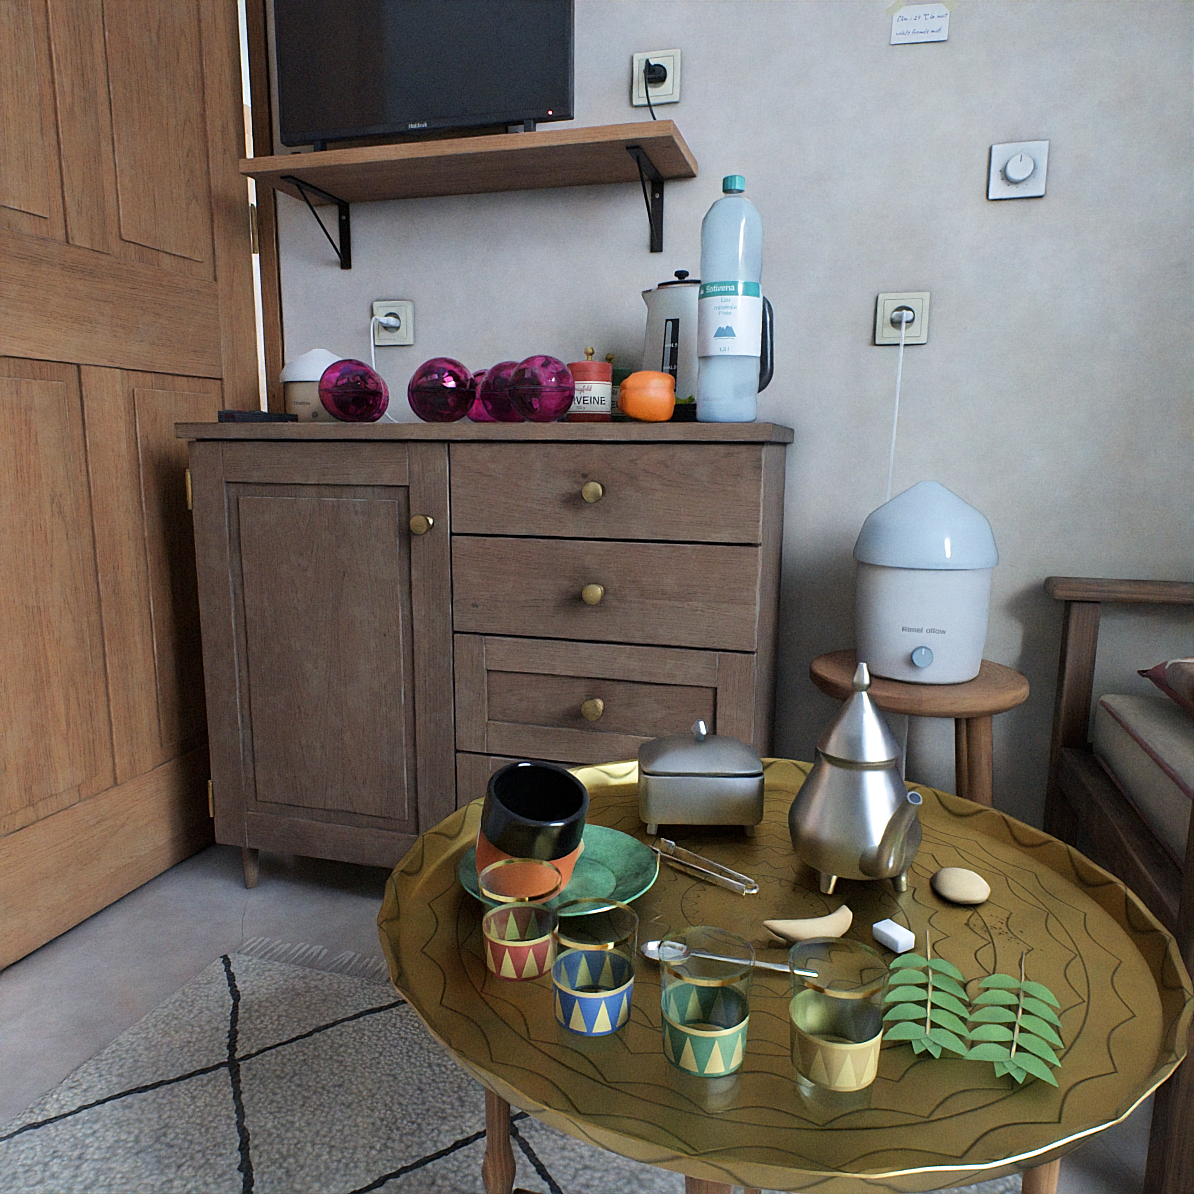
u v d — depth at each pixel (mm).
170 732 1651
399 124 1547
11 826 1350
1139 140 1364
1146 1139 1038
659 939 689
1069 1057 558
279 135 1748
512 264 1662
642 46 1538
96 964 1372
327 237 1687
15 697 1339
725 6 1492
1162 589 1353
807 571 1605
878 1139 491
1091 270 1409
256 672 1482
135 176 1504
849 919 695
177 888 1607
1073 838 1463
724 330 1205
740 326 1204
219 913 1523
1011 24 1385
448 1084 1106
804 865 812
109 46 1439
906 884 763
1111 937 696
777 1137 492
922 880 786
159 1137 1021
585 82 1574
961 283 1462
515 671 1351
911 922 716
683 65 1525
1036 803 1561
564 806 744
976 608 1280
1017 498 1491
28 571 1349
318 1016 1237
